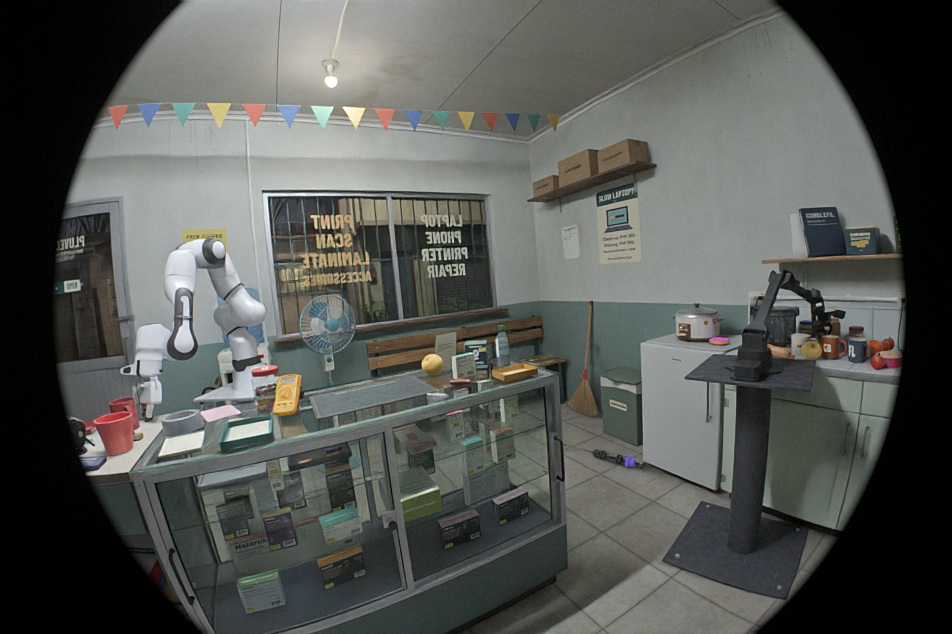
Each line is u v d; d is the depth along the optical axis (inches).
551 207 140.78
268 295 105.70
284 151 106.08
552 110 123.29
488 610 49.07
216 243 53.29
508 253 145.36
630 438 102.86
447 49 83.59
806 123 65.87
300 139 108.08
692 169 90.83
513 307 147.29
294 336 109.50
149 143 88.30
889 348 53.78
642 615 48.02
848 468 49.35
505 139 142.14
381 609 41.53
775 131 71.92
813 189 67.29
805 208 64.32
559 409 53.79
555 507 55.29
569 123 126.85
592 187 121.71
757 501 53.97
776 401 60.57
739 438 55.36
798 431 57.19
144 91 76.37
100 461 29.15
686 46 85.14
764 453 53.36
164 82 75.71
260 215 103.81
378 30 73.58
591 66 95.37
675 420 80.87
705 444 74.65
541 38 81.66
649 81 97.25
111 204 84.54
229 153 98.84
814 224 63.38
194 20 57.83
